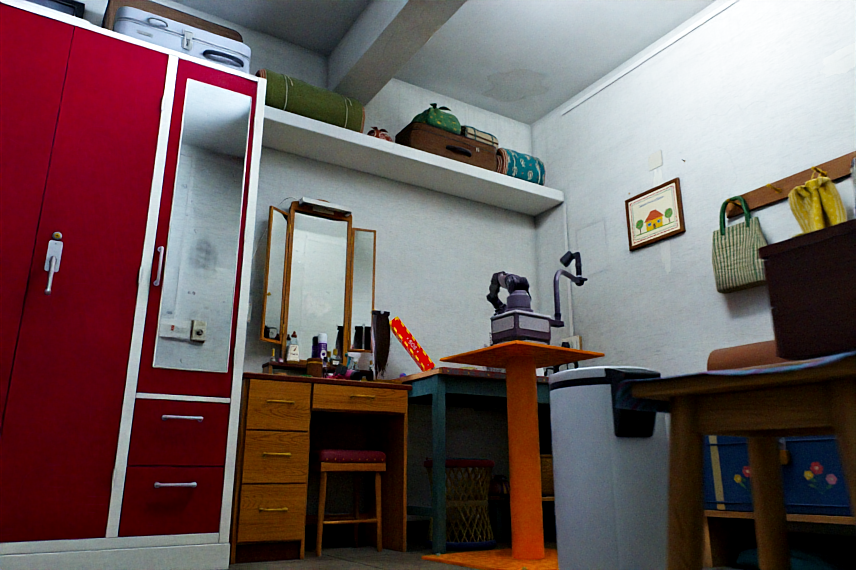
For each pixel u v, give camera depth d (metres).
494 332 2.843
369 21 3.373
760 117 3.108
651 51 3.766
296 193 3.533
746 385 0.856
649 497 1.608
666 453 1.691
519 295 2.861
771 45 3.116
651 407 1.028
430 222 3.967
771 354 2.444
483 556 2.649
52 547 2.035
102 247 2.327
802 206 2.773
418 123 3.757
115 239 2.356
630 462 1.622
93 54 2.475
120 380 2.254
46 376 2.140
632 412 1.641
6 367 2.088
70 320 2.217
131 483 2.196
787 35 3.053
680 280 3.355
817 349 1.185
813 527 2.628
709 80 3.390
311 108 3.386
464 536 3.005
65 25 2.445
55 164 2.311
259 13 3.510
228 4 3.443
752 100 3.158
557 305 2.989
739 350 2.573
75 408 2.162
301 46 3.779
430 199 4.010
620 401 0.986
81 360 2.206
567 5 3.460
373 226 3.743
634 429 1.629
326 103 3.430
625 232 3.725
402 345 3.485
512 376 2.765
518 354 2.732
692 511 0.914
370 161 3.657
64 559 2.039
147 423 2.266
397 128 4.007
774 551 1.046
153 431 2.270
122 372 2.263
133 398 2.259
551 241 4.260
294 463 2.737
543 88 4.200
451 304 3.902
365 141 3.491
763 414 0.875
